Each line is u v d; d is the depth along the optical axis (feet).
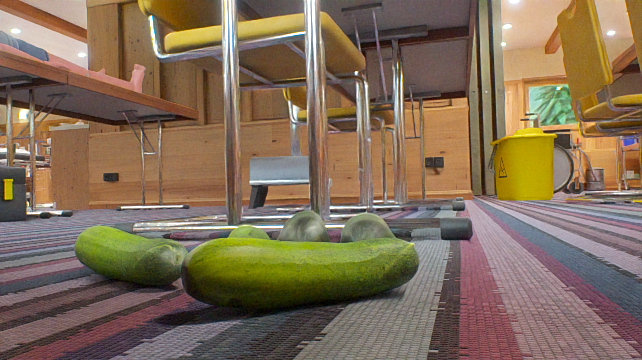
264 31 3.528
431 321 0.932
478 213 5.270
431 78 9.204
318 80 2.658
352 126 8.337
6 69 7.722
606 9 25.085
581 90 7.889
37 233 4.071
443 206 6.155
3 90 8.528
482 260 1.723
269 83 4.752
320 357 0.744
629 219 3.608
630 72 8.592
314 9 2.663
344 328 0.901
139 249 1.370
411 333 0.856
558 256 1.766
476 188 16.154
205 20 4.630
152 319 1.013
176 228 2.859
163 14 3.968
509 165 10.969
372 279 1.113
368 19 5.991
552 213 4.803
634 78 9.727
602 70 7.044
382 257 1.131
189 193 15.772
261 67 4.367
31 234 3.962
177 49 3.798
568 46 8.062
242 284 0.977
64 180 17.443
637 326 0.857
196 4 4.522
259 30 3.535
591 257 1.716
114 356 0.778
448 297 1.138
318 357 0.744
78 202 17.265
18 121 42.528
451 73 8.860
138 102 9.985
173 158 15.953
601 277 1.331
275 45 3.744
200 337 0.871
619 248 1.941
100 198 16.686
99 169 16.718
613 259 1.653
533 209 5.872
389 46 6.668
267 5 5.458
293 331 0.891
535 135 10.569
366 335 0.852
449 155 13.608
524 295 1.135
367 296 1.146
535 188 10.736
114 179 16.467
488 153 16.072
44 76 7.729
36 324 1.000
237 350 0.790
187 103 16.045
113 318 1.032
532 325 0.884
